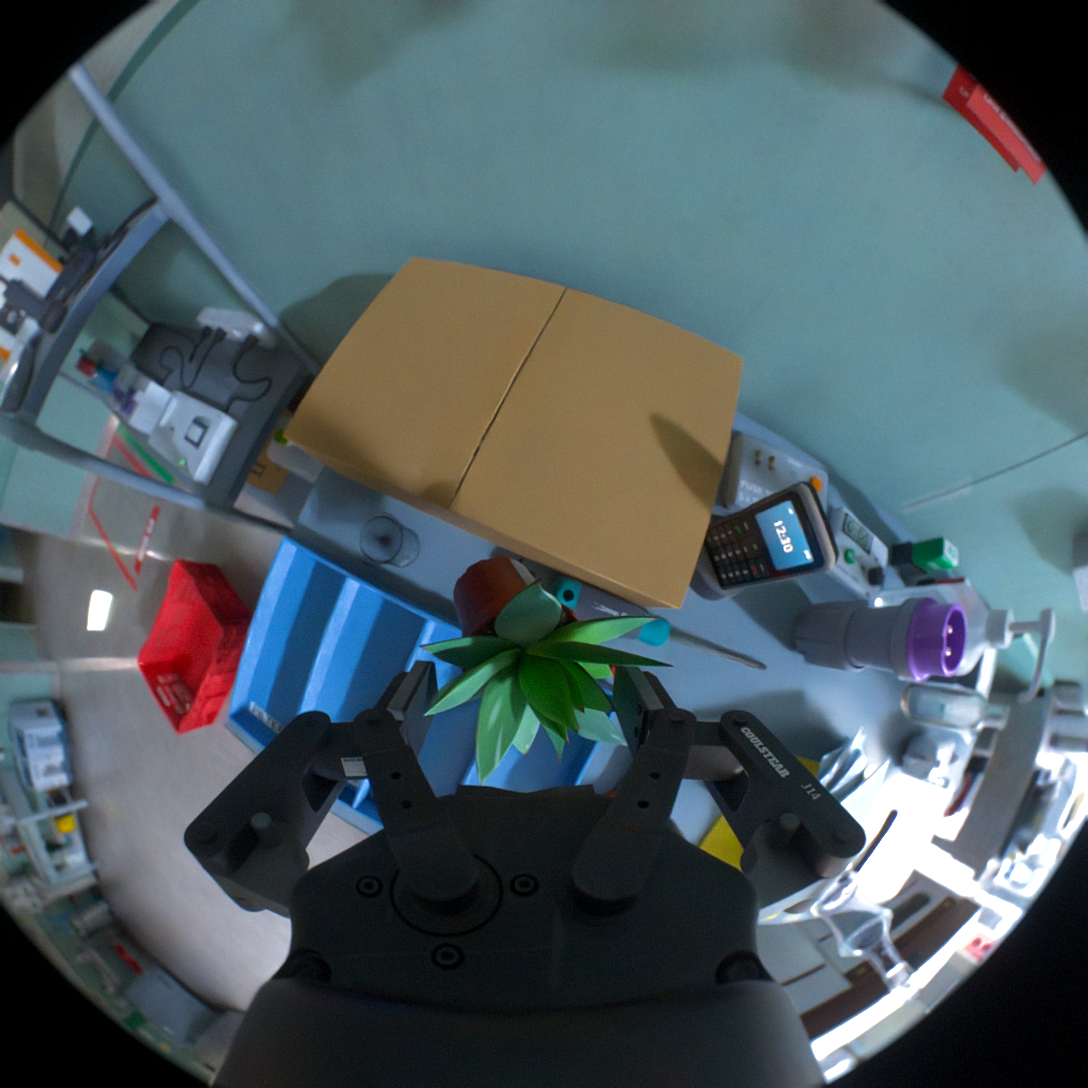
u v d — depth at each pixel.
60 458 0.196
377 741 0.078
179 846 0.836
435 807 0.053
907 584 0.254
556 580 0.260
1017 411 0.072
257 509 1.172
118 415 0.666
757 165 0.101
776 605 0.265
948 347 0.102
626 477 0.208
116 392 0.552
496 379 0.225
